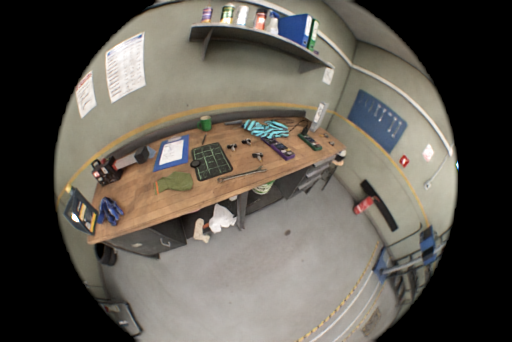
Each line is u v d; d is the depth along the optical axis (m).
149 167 0.493
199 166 0.540
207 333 0.325
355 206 1.487
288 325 0.480
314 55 0.432
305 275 0.908
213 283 0.783
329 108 1.413
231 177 0.516
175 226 0.768
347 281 0.776
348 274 0.842
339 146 0.930
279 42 0.392
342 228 1.301
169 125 0.660
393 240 0.848
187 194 0.437
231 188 0.487
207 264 0.905
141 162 0.422
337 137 1.681
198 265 0.877
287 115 1.154
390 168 0.936
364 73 0.694
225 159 0.592
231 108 0.840
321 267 0.960
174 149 0.604
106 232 0.191
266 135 0.781
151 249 0.576
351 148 1.507
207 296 0.671
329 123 1.714
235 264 0.956
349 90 1.090
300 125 1.056
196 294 0.656
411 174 0.587
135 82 0.273
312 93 1.061
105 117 0.238
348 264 0.940
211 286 0.757
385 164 1.008
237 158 0.611
